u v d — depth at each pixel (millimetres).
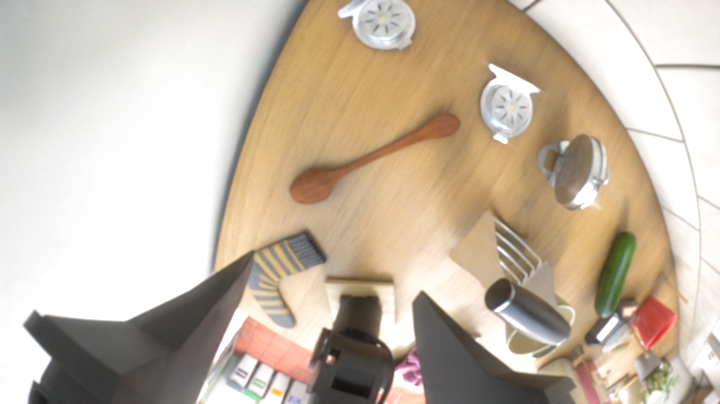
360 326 239
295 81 219
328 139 235
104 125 88
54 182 60
